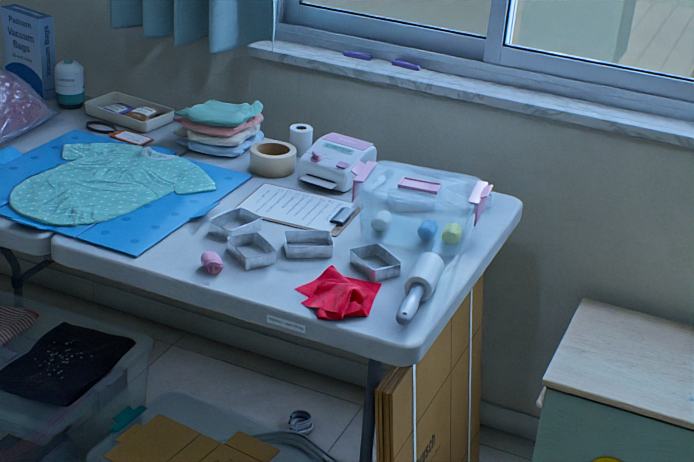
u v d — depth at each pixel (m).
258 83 2.717
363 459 2.055
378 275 1.957
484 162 2.544
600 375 2.236
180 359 3.012
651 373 2.257
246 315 1.879
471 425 2.504
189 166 2.345
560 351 2.310
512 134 2.487
